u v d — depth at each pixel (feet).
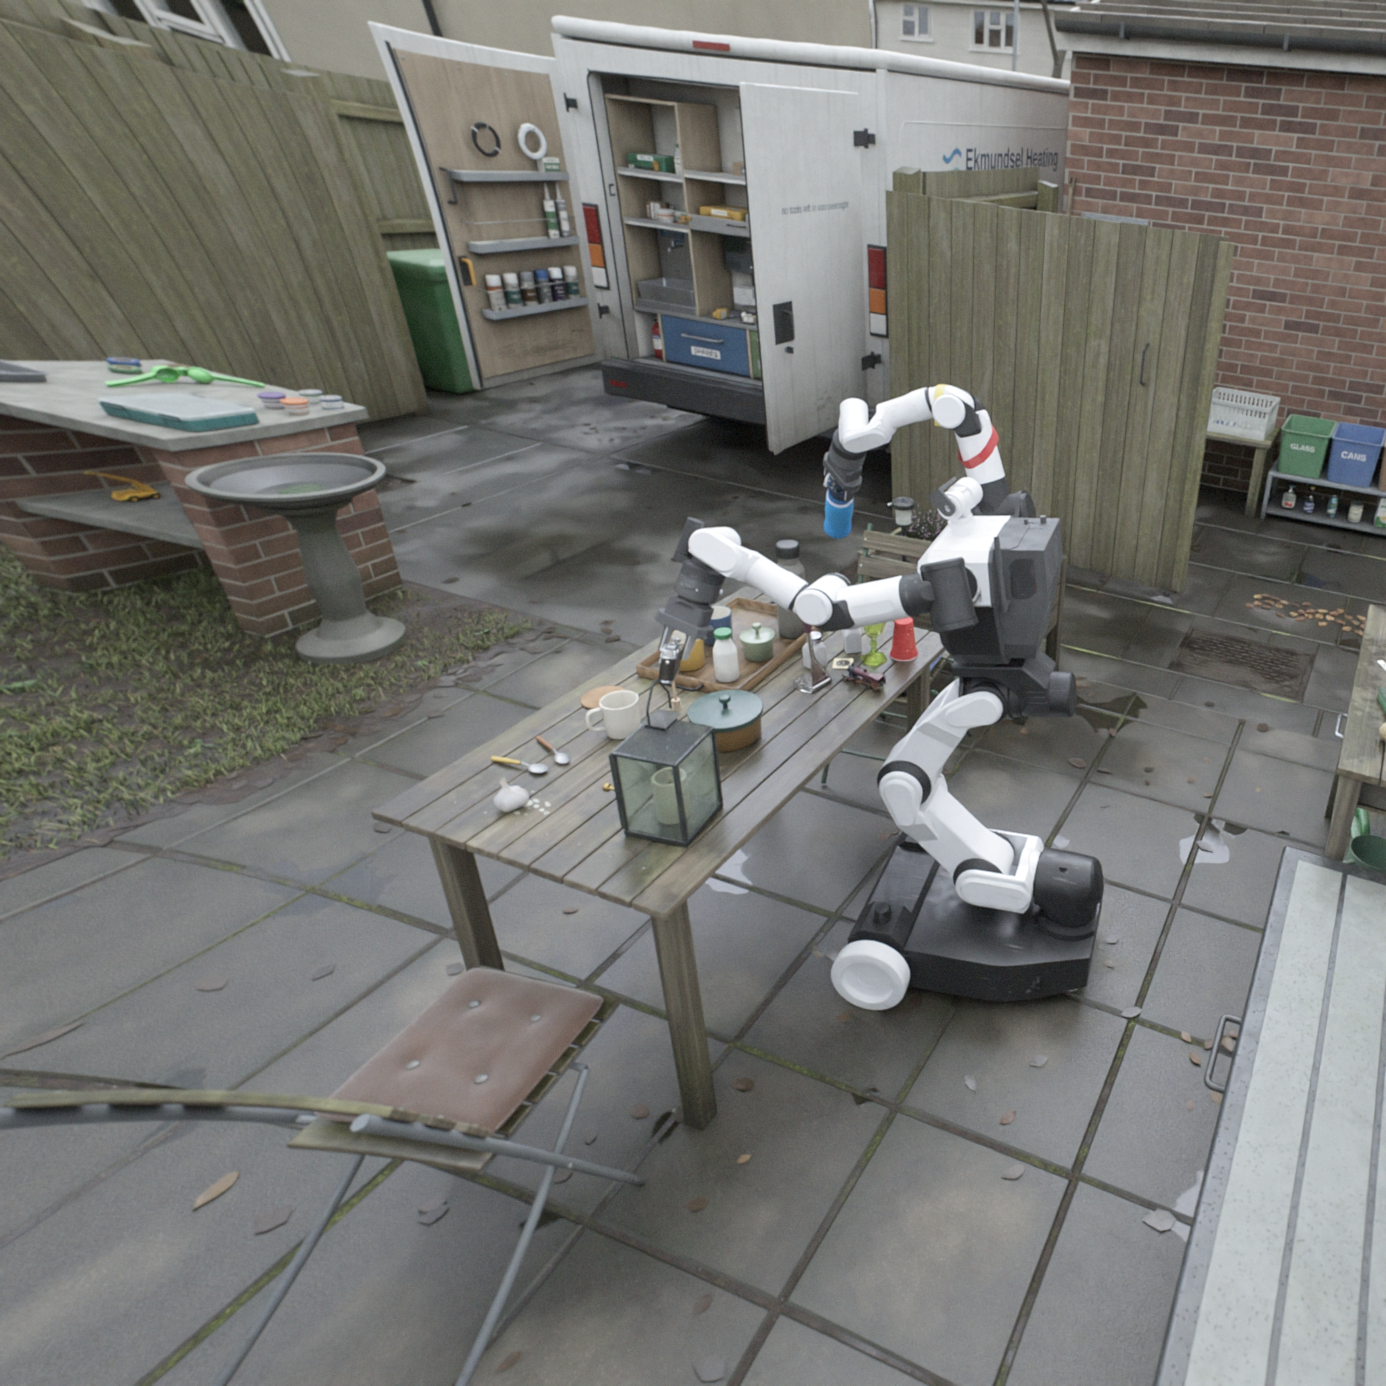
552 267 17.466
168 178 16.599
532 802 6.727
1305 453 18.890
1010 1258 6.656
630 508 17.374
